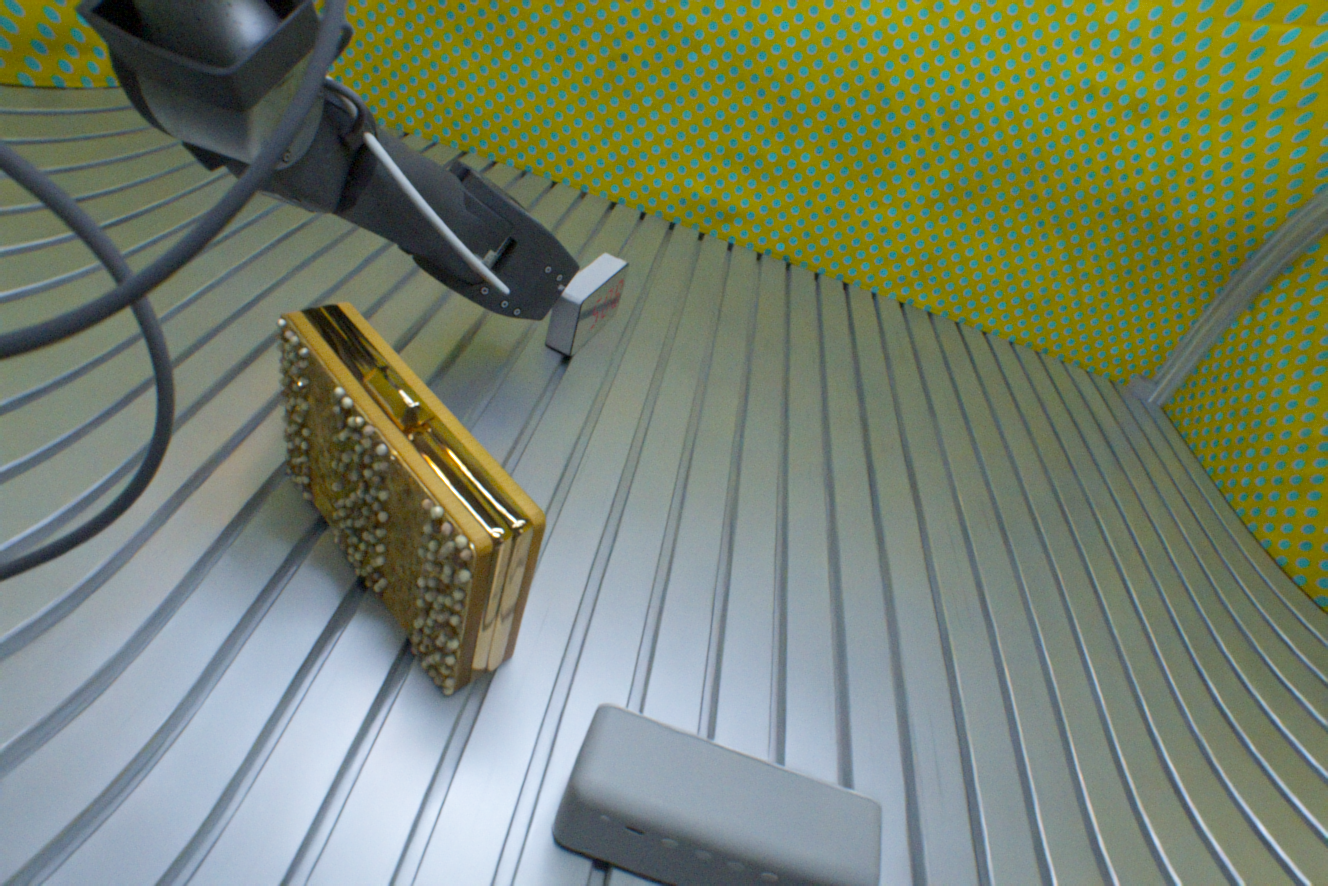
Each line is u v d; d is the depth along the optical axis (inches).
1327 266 33.18
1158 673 22.20
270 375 20.89
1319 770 21.16
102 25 11.50
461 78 36.54
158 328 8.21
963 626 21.33
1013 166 35.22
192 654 13.90
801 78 34.35
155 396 18.84
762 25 33.18
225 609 14.90
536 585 17.92
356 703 14.30
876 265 39.43
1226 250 35.80
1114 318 39.08
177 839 11.54
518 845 13.56
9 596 13.84
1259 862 17.84
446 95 37.17
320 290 24.93
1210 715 21.38
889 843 15.26
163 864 11.30
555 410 23.59
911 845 15.85
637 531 20.39
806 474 24.96
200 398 19.42
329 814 12.90
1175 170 33.92
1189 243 35.89
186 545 15.75
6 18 29.47
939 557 23.56
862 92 34.31
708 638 18.22
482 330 25.95
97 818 11.95
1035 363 39.45
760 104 35.35
